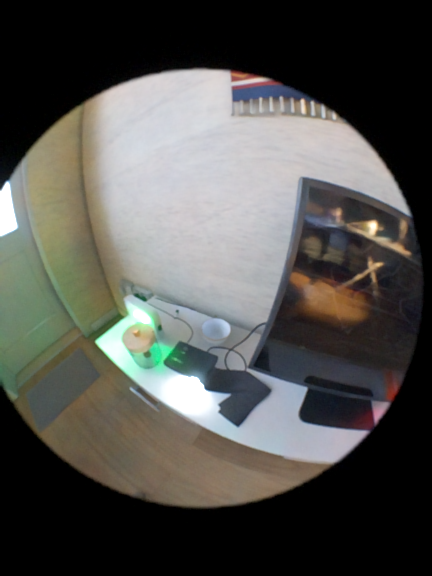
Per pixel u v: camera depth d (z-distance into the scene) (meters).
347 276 0.146
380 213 0.083
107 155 0.466
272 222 0.345
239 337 0.533
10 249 0.471
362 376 0.179
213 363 0.415
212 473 0.341
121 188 0.536
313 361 0.240
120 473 0.284
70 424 0.427
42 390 0.527
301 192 0.134
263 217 0.350
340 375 0.213
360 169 0.147
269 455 0.386
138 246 0.669
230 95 0.178
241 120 0.221
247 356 0.461
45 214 0.528
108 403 0.615
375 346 0.146
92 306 1.031
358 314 0.153
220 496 0.228
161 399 0.340
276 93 0.124
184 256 0.557
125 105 0.275
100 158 0.494
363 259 0.123
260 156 0.264
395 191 0.109
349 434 0.156
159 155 0.379
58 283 0.738
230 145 0.279
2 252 0.416
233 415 0.297
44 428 0.319
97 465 0.282
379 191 0.142
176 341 0.523
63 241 0.700
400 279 0.091
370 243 0.108
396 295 0.101
